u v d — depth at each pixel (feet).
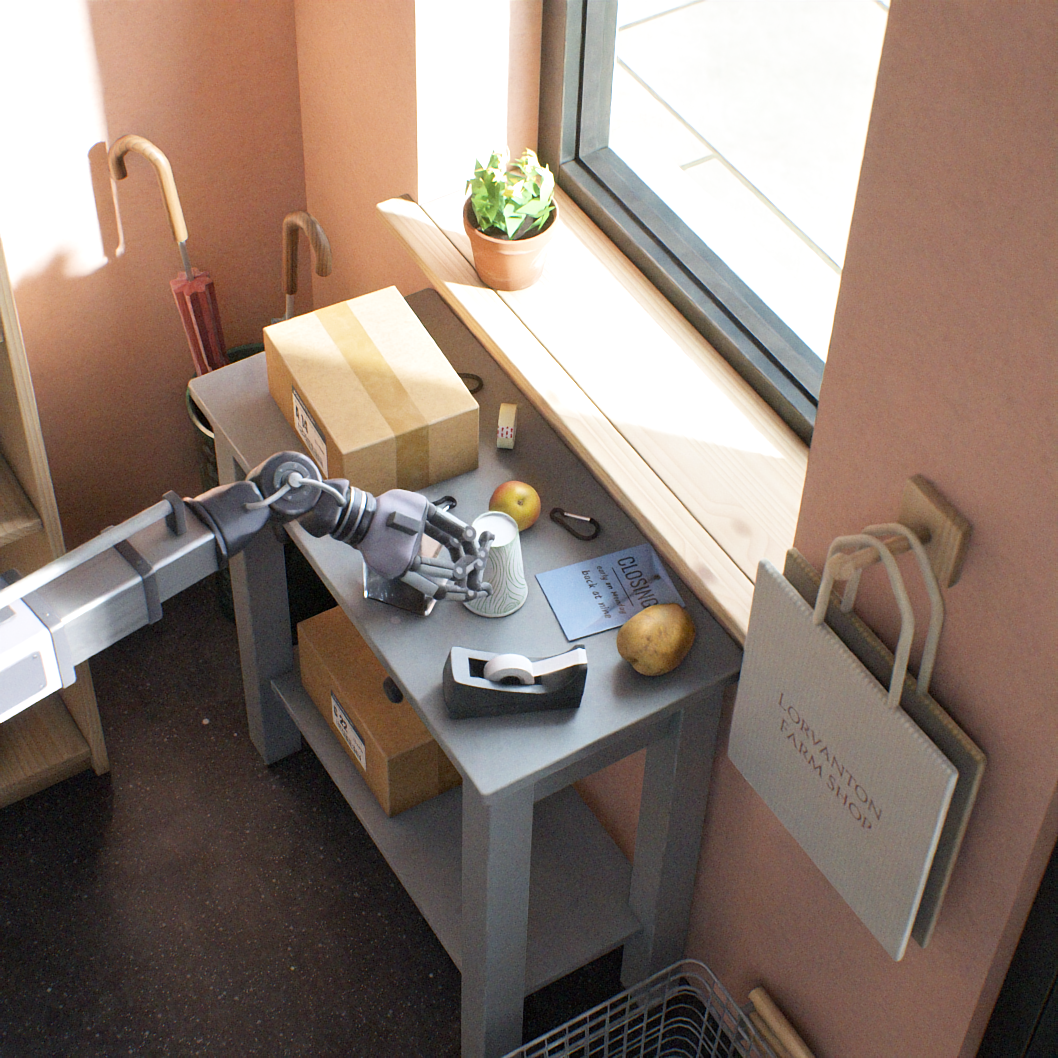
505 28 8.776
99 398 10.524
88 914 10.102
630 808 9.725
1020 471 6.076
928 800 6.724
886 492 6.750
